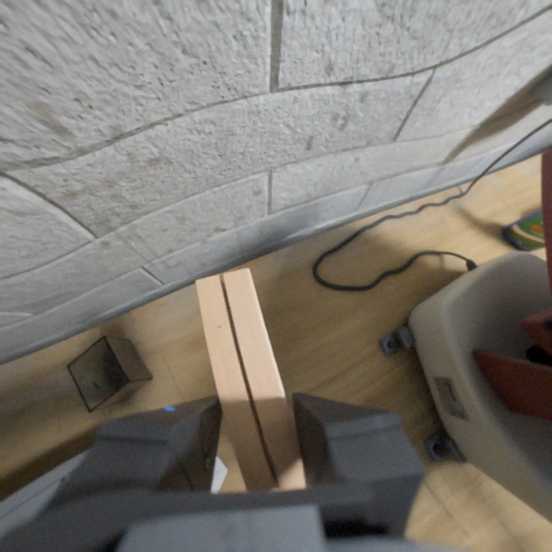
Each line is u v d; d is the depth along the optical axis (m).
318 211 0.447
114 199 0.210
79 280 0.295
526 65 0.278
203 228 0.340
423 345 0.312
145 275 0.384
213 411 0.115
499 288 0.275
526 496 0.227
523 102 0.355
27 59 0.110
